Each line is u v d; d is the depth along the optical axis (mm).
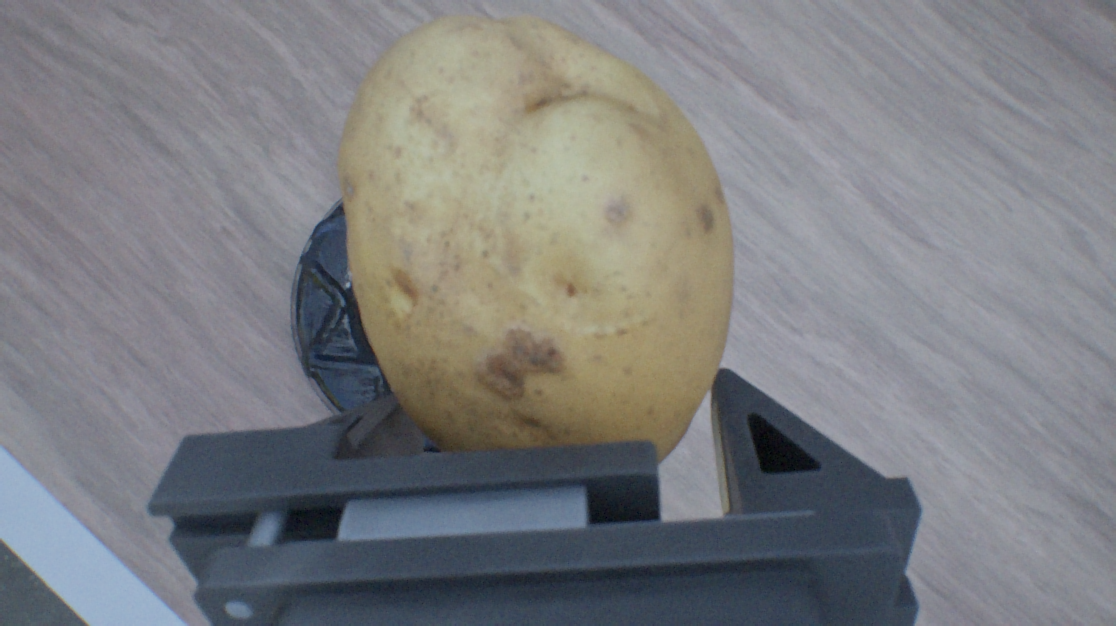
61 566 352
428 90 129
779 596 106
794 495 145
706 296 143
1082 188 424
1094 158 428
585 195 125
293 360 375
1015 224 416
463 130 128
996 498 385
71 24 402
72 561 353
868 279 404
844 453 151
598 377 136
